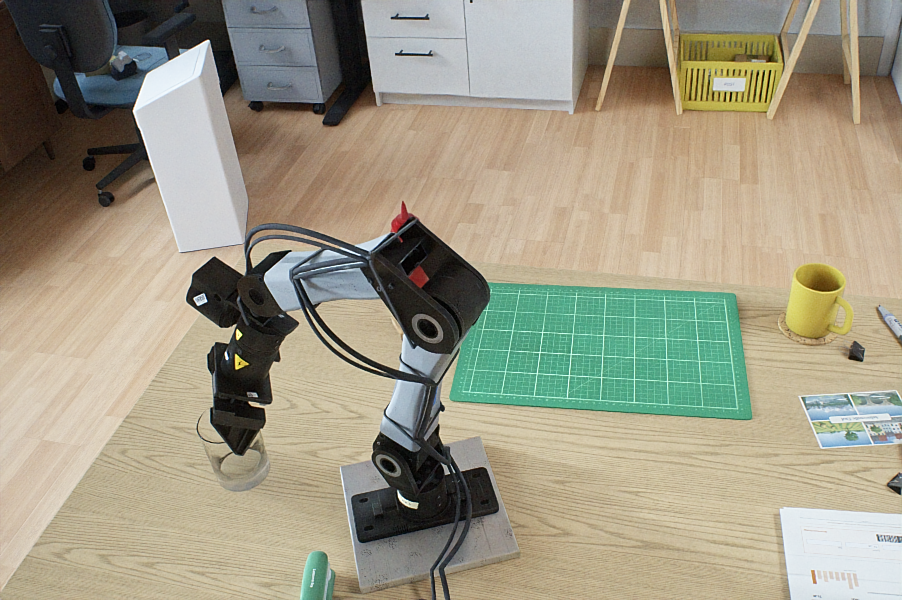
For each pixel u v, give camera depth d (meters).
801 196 3.030
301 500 1.198
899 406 1.242
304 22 3.560
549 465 1.212
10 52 3.334
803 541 1.070
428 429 1.023
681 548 1.087
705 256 2.797
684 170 3.228
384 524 1.124
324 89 3.771
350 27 3.765
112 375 2.567
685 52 3.743
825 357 1.336
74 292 2.921
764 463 1.183
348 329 1.483
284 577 1.101
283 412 1.337
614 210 3.051
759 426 1.236
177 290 2.881
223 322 1.088
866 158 3.199
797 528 1.085
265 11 3.524
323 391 1.367
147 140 2.780
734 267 2.739
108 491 1.237
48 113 3.568
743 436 1.224
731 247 2.824
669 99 3.698
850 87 3.667
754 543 1.083
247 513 1.187
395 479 1.075
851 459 1.175
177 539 1.160
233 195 2.980
